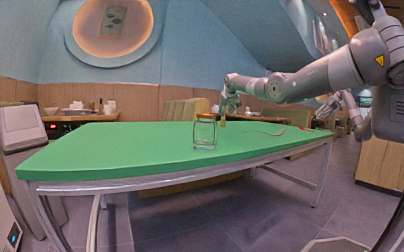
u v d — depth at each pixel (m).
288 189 1.441
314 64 0.272
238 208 1.160
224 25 2.773
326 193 1.263
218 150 0.435
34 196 0.175
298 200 1.216
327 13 2.331
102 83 1.943
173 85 2.439
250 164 0.468
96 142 0.423
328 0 1.873
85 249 0.535
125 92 2.145
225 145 0.498
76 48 1.593
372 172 1.092
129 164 0.286
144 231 0.827
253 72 3.328
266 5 1.889
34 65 1.180
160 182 0.324
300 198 1.245
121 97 2.125
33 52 1.055
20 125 0.442
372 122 0.220
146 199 1.204
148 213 1.021
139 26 2.069
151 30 2.124
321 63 0.252
